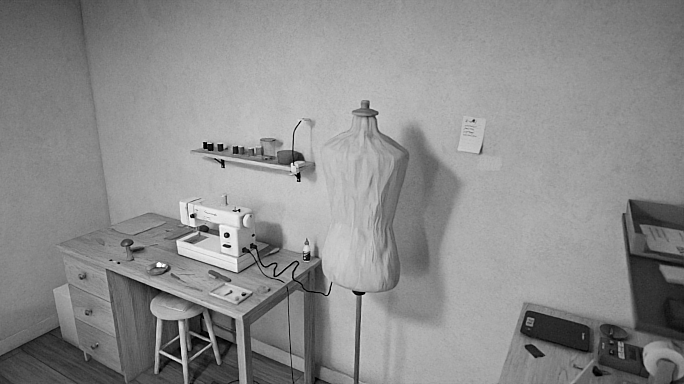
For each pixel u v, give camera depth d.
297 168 2.051
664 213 1.442
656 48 1.410
